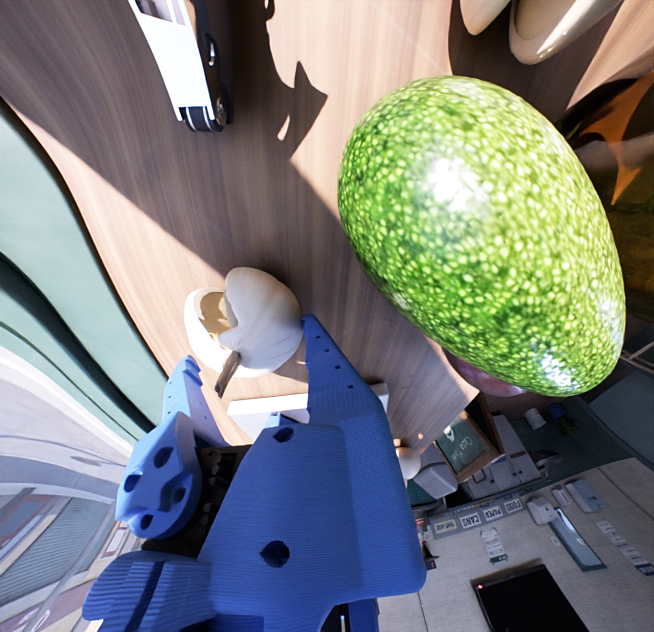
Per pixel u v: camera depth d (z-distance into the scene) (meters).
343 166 0.053
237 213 0.088
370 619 0.063
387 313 0.131
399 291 0.055
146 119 0.061
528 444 2.550
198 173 0.076
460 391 0.202
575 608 1.328
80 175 0.067
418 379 0.180
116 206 0.078
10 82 0.052
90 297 0.104
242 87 0.060
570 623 1.237
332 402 0.057
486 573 1.467
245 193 0.084
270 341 0.088
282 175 0.081
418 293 0.050
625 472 1.929
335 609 0.066
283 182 0.083
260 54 0.054
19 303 0.090
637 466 1.853
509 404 2.484
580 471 2.148
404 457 0.258
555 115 0.067
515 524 1.775
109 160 0.066
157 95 0.057
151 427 0.205
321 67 0.059
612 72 0.061
